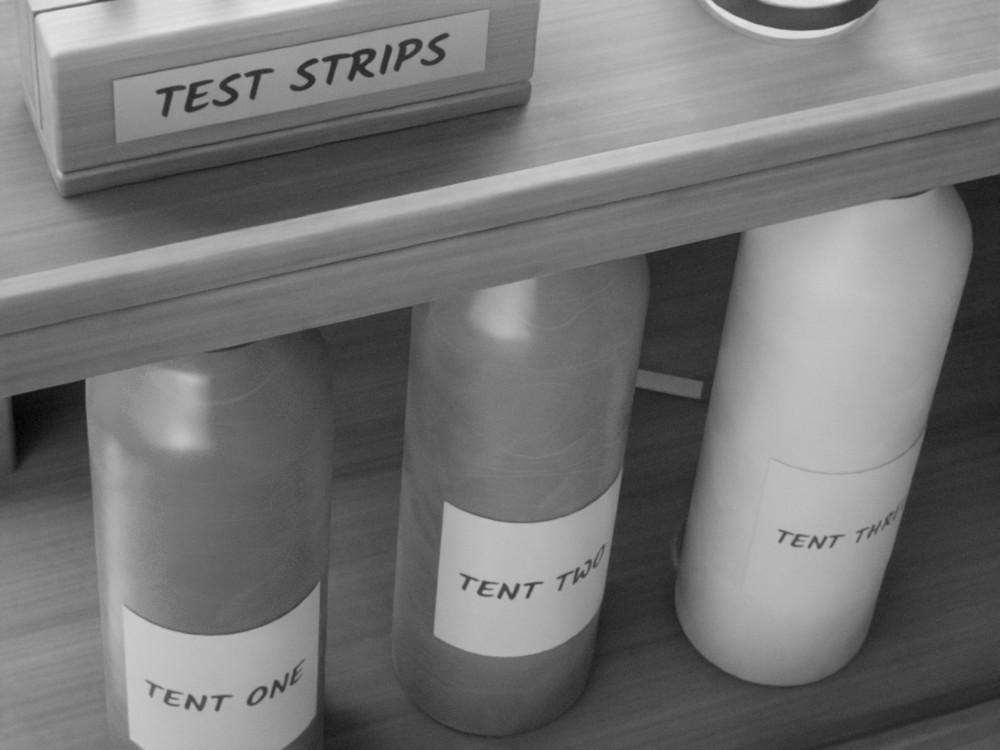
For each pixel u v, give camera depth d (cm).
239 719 83.2
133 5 63.0
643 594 97.2
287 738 85.4
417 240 64.5
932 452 103.0
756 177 67.6
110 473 76.3
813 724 93.9
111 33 62.3
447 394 80.7
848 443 85.0
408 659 91.6
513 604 86.7
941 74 70.6
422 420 82.8
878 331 81.2
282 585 79.4
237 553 77.2
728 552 90.7
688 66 70.1
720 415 87.8
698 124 68.5
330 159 66.6
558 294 77.8
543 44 70.2
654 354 105.5
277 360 74.7
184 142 65.0
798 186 68.4
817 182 68.6
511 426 80.4
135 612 80.2
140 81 63.0
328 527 81.1
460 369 79.5
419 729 92.5
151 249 62.4
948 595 98.3
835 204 69.5
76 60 61.9
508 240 65.8
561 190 65.2
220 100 64.4
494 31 66.2
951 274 81.3
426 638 89.7
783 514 87.8
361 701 93.1
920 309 81.1
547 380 78.9
